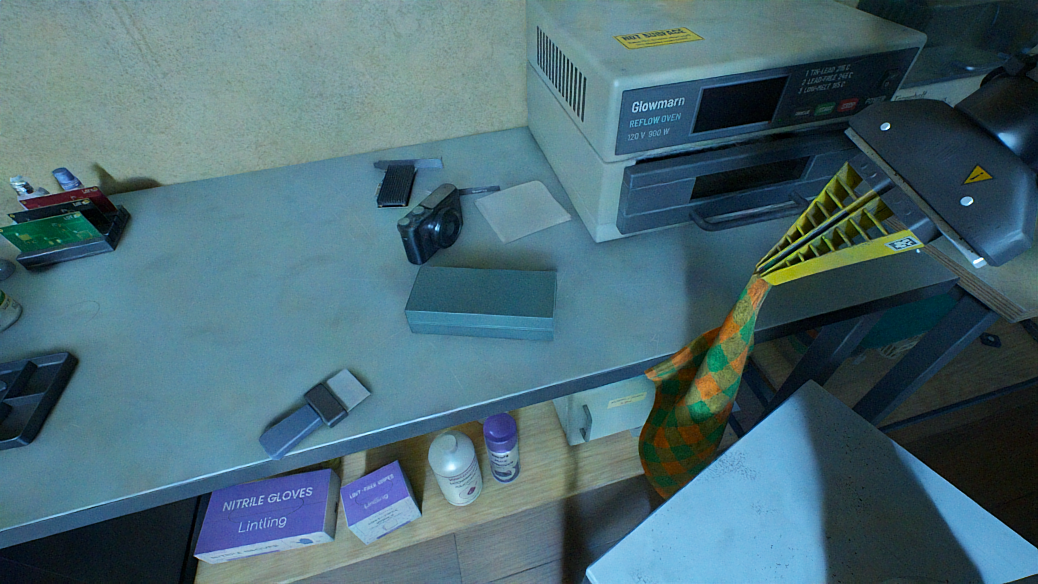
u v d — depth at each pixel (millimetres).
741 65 488
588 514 1135
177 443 453
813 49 503
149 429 464
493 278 540
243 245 667
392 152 843
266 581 868
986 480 1158
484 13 765
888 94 564
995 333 1270
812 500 386
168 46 681
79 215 629
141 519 969
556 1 670
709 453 525
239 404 481
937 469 1182
